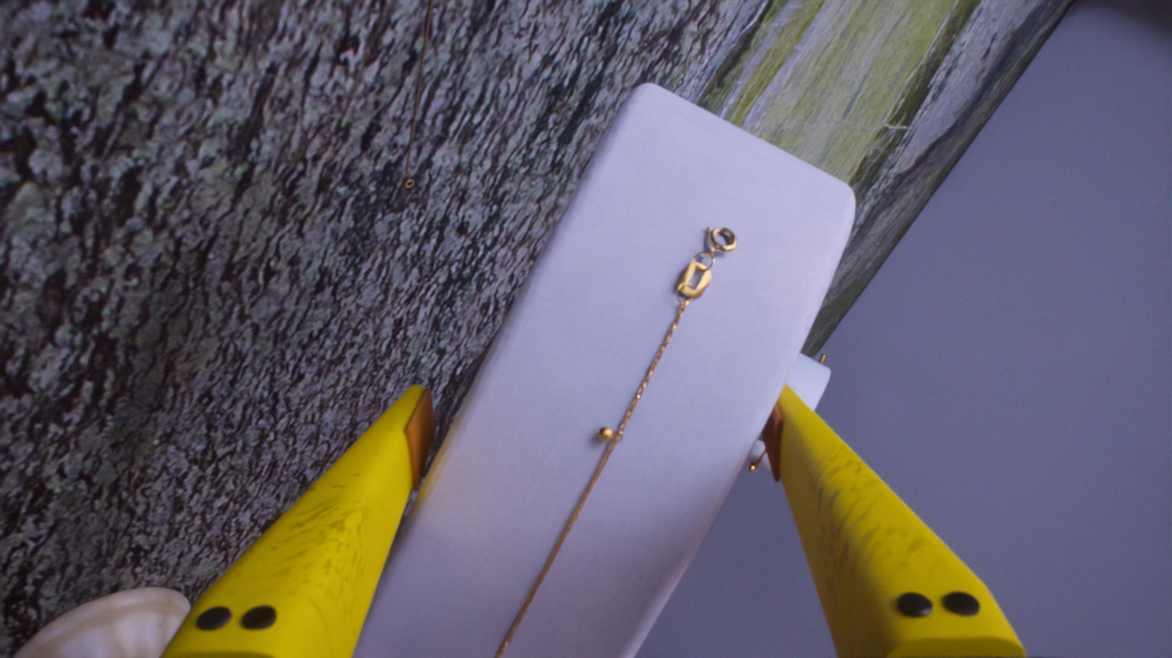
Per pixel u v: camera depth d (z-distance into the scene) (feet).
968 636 0.360
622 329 0.561
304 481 1.428
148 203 0.926
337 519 0.464
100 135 0.847
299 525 0.457
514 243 1.365
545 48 1.138
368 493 0.498
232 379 1.174
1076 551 2.213
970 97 2.112
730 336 0.565
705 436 0.561
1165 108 2.022
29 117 0.796
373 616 0.607
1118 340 2.119
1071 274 2.175
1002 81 2.172
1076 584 2.219
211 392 1.165
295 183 1.029
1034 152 2.210
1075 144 2.149
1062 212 2.178
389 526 0.528
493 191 1.256
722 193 0.588
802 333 0.573
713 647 2.973
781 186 0.601
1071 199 2.163
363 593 0.472
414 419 0.589
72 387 1.019
